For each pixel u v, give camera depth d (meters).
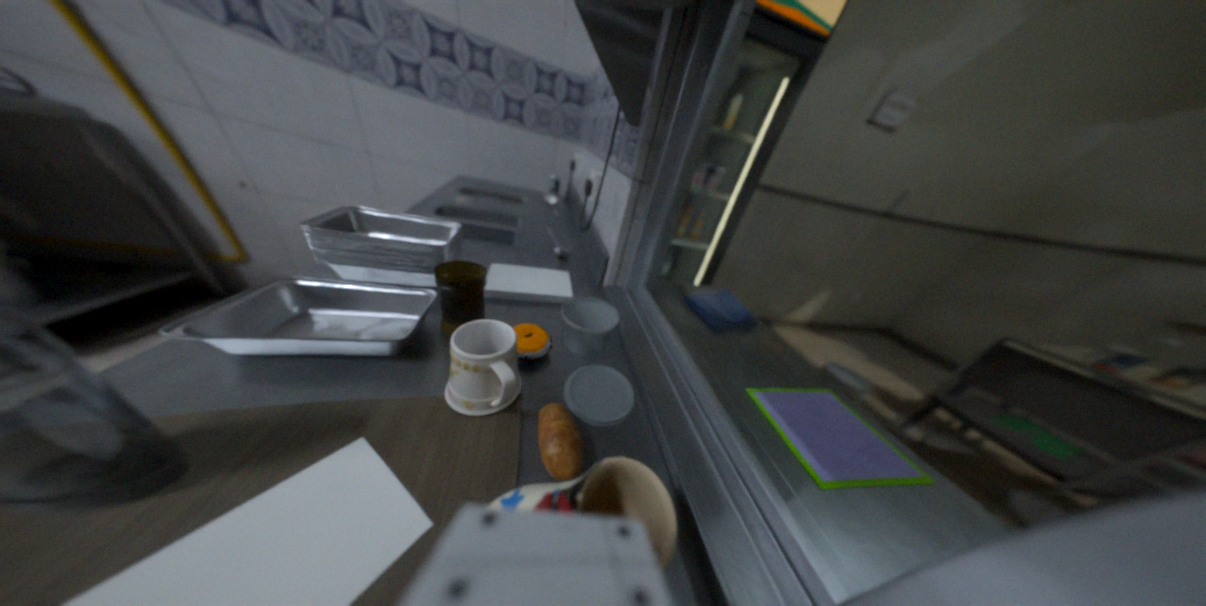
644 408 0.457
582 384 0.471
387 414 0.356
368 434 0.333
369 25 1.245
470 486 0.309
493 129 1.493
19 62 1.226
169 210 1.459
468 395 0.364
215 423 0.323
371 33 1.256
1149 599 0.145
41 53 1.219
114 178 1.387
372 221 0.611
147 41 1.215
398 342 0.414
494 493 0.309
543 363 0.491
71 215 1.436
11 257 1.363
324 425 0.334
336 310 0.485
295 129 1.366
